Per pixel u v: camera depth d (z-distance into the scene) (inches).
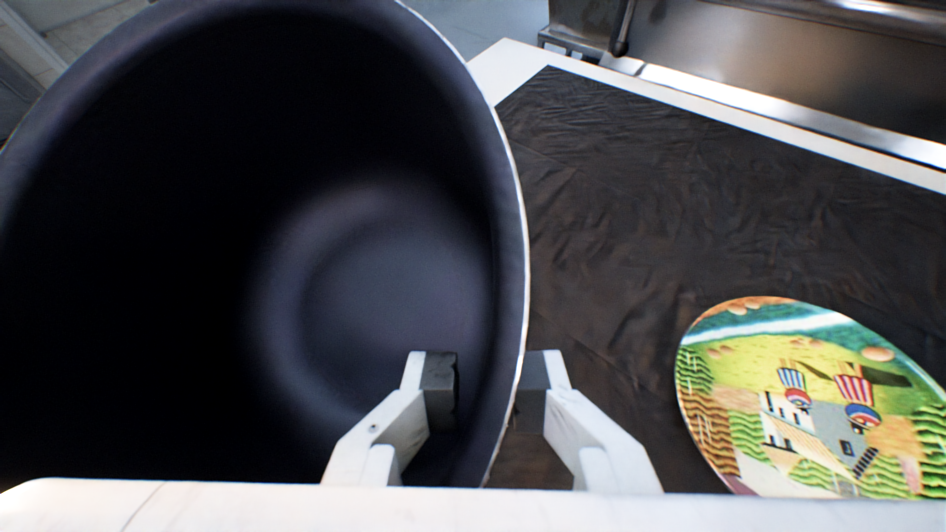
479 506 2.32
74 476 6.46
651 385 16.06
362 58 6.33
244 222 11.11
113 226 8.18
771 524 2.10
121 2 145.81
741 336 16.46
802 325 16.35
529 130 26.86
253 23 6.29
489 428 3.53
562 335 17.73
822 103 32.84
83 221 7.66
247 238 11.49
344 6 5.28
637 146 24.82
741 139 24.26
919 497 12.71
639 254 19.93
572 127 26.60
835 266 18.45
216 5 6.06
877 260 18.42
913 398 14.31
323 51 6.65
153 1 125.39
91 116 6.93
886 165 21.90
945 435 13.46
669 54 38.36
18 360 6.70
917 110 29.27
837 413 14.43
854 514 2.13
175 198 9.08
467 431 3.73
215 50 6.85
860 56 29.37
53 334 7.27
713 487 13.79
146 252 8.95
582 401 3.39
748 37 33.19
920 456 13.38
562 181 23.60
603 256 20.08
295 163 10.64
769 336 16.37
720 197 21.65
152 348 9.00
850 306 17.22
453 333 10.78
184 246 9.79
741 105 36.28
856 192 20.94
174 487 2.60
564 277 19.55
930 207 19.90
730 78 36.19
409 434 3.63
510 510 2.28
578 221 21.62
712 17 33.95
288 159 10.38
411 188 11.58
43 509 2.48
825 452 13.74
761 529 2.08
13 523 2.41
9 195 6.61
